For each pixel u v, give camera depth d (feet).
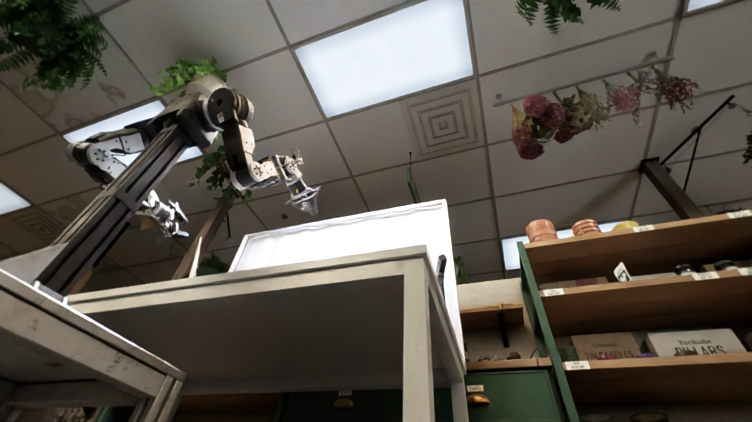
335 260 2.738
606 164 9.441
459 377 3.761
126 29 7.882
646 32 7.104
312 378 4.464
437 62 7.833
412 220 6.263
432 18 7.204
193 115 3.188
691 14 6.811
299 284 2.722
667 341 4.855
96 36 8.049
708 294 4.763
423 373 1.938
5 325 1.343
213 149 10.135
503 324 6.291
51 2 6.777
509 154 9.457
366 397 4.973
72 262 2.153
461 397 3.759
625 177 9.696
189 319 3.598
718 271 4.552
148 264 14.825
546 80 7.956
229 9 7.414
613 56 7.479
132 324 3.799
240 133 3.154
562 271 6.162
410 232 6.080
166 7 7.484
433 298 2.674
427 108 8.665
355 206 11.349
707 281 4.564
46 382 2.263
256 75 8.419
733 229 5.130
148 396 1.857
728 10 6.725
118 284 16.260
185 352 4.266
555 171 9.738
